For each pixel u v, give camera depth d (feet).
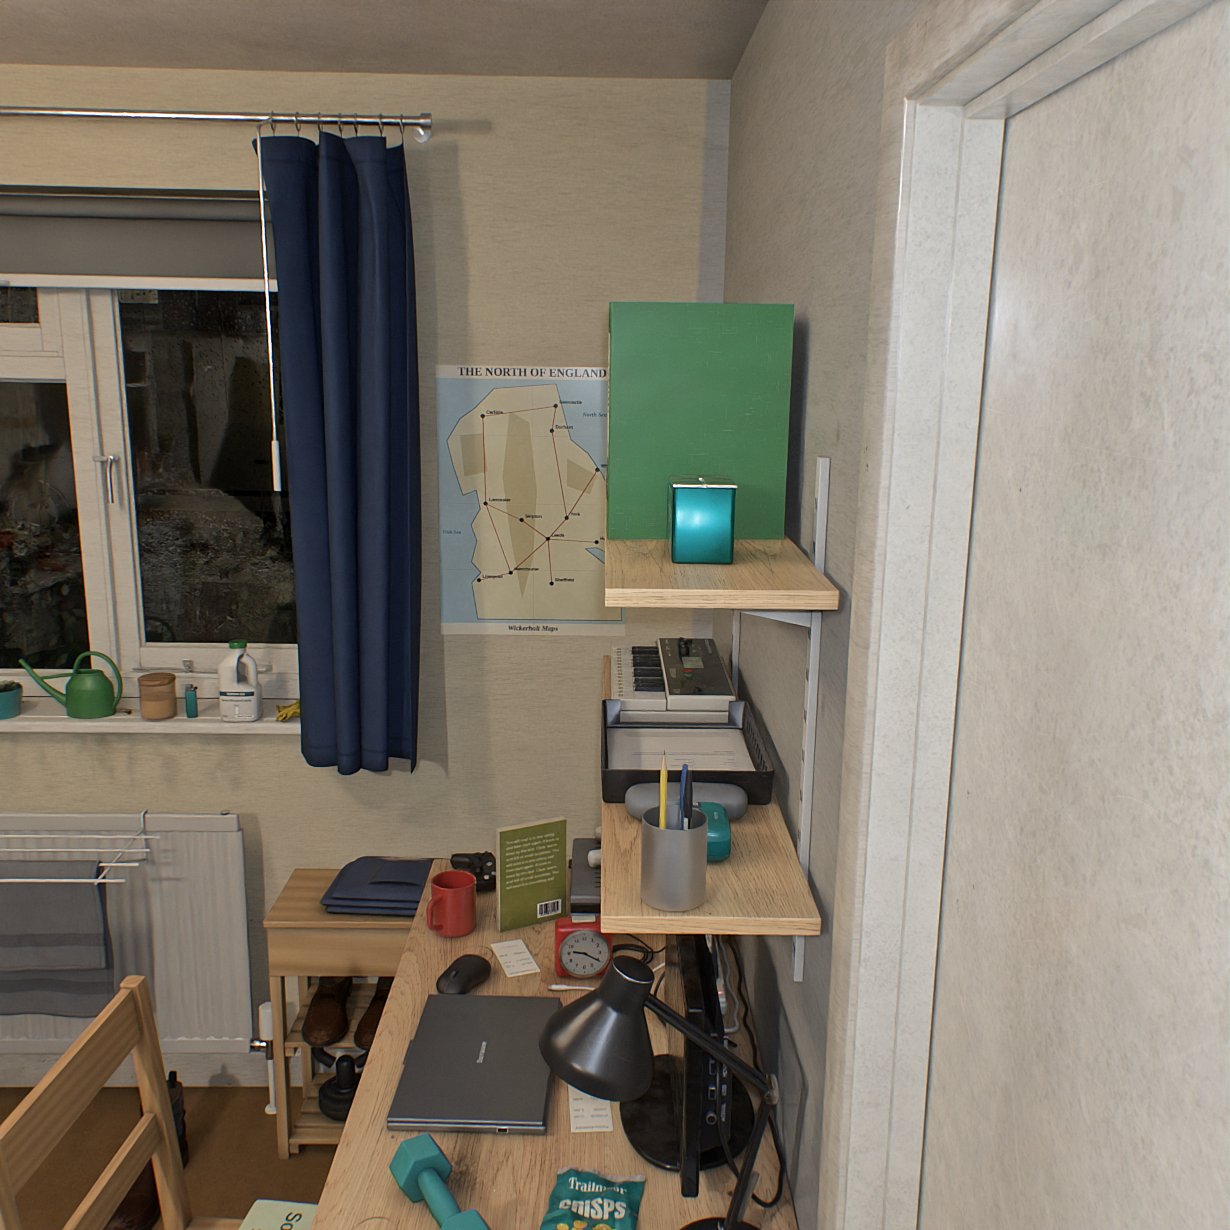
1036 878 2.892
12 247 8.487
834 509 4.250
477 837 9.251
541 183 8.190
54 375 8.939
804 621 4.484
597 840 8.040
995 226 3.257
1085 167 2.656
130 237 8.476
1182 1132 2.174
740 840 4.848
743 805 5.010
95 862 8.196
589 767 9.130
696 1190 4.811
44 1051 9.229
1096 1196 2.543
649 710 6.274
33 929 8.269
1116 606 2.460
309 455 8.050
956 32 2.714
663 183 8.195
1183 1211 2.171
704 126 8.116
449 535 8.720
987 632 3.274
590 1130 5.396
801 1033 4.828
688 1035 4.349
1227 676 2.026
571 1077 4.222
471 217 8.236
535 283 8.335
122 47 7.465
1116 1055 2.446
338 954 8.457
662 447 4.842
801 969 4.777
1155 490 2.295
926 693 3.526
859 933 3.771
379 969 8.485
